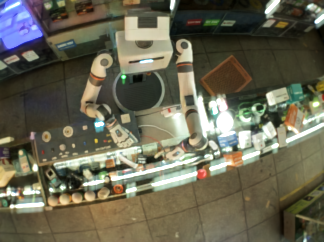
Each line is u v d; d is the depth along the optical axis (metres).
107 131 1.064
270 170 2.248
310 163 2.367
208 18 1.963
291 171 2.294
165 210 2.013
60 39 1.621
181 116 1.189
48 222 1.799
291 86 1.261
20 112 1.946
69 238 1.805
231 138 1.101
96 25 1.609
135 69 1.091
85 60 2.148
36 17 1.219
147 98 1.907
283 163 2.291
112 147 1.055
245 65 2.424
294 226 1.859
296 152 2.349
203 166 1.179
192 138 0.812
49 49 1.725
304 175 2.321
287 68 2.549
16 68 1.798
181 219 2.018
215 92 2.296
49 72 2.067
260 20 2.066
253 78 2.410
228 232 2.056
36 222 1.770
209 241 2.011
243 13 1.877
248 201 2.148
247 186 2.174
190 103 1.038
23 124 1.932
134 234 1.924
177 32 2.176
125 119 1.072
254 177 2.204
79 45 1.849
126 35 0.749
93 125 1.053
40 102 2.002
